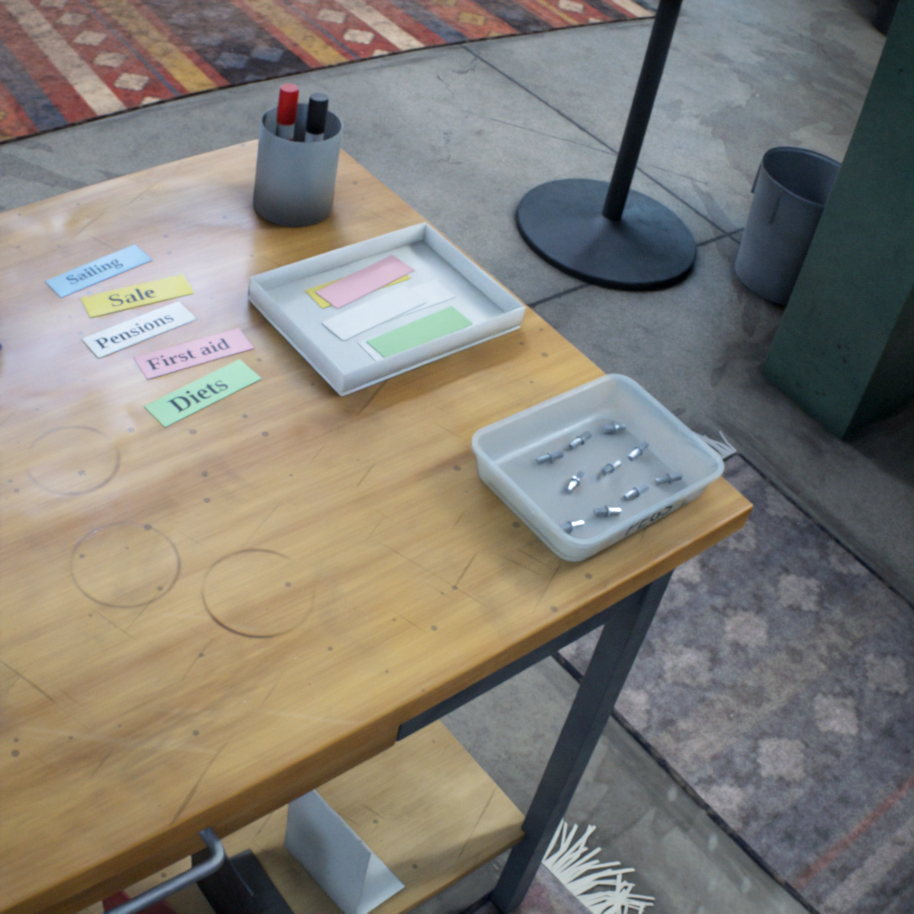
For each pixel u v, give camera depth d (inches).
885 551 84.49
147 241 45.71
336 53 123.11
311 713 32.42
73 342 41.08
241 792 30.47
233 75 116.73
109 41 118.93
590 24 138.81
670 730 70.74
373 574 36.16
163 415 39.27
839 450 91.42
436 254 47.65
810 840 66.57
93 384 39.80
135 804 29.53
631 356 95.07
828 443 91.78
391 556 36.76
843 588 81.08
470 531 37.98
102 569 34.56
